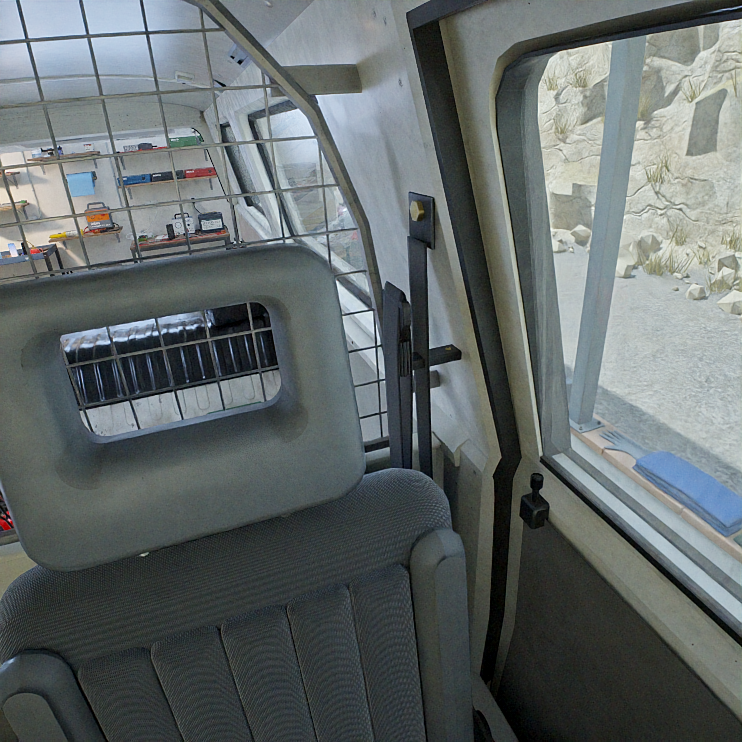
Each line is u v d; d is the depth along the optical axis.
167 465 0.385
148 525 0.387
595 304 1.978
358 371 1.122
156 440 0.400
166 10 0.720
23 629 0.387
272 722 0.470
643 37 1.566
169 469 0.383
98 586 0.407
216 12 0.424
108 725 0.413
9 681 0.364
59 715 0.383
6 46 0.939
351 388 0.422
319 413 0.412
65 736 0.388
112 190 4.843
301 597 0.457
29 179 4.529
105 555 0.381
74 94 1.954
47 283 0.328
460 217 0.457
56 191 4.670
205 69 1.247
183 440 0.398
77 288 0.326
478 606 0.751
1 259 4.332
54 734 0.376
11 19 0.755
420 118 0.426
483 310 0.507
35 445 0.344
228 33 0.437
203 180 5.103
